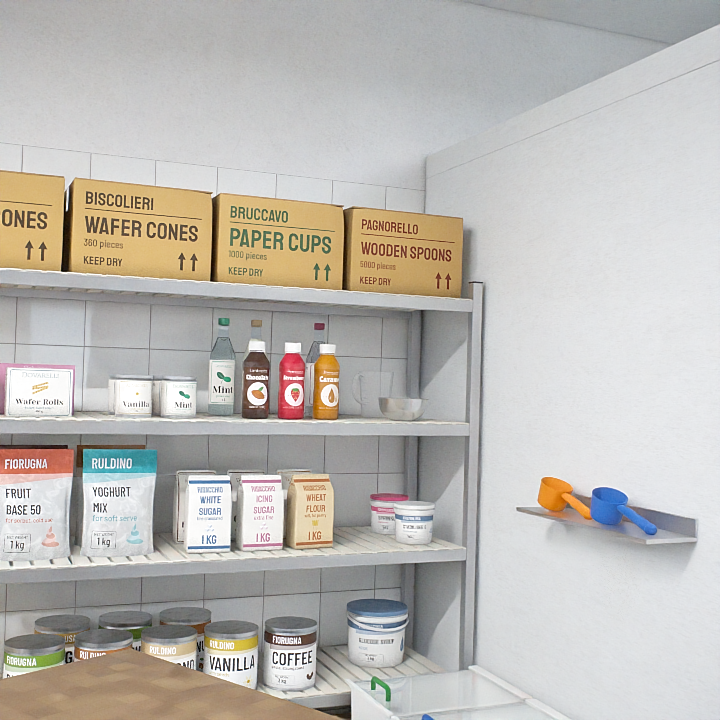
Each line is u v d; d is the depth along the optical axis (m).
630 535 2.092
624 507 2.192
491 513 2.905
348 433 2.787
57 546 2.568
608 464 2.391
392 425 2.841
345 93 3.295
